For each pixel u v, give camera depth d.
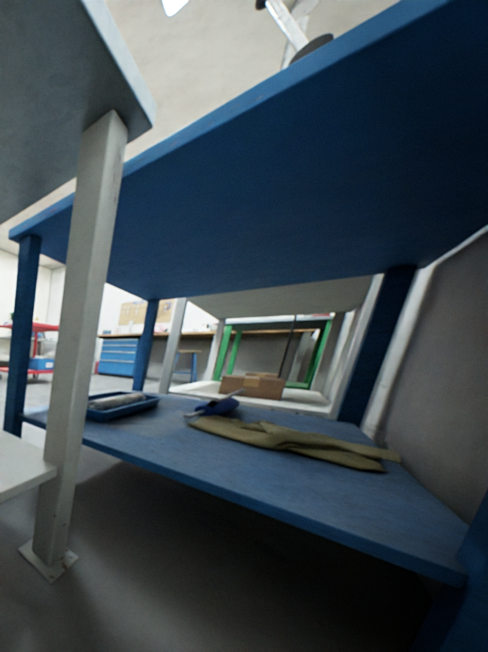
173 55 1.474
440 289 0.539
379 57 0.200
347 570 0.373
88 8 0.181
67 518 0.355
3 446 0.391
